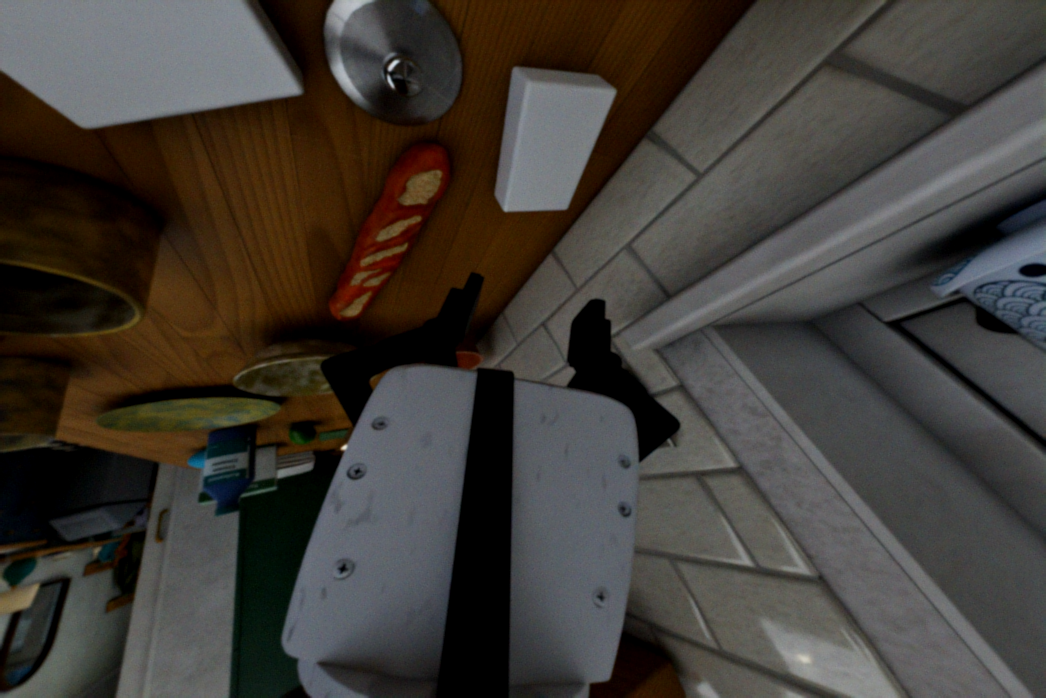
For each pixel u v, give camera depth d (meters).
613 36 0.184
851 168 0.156
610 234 0.288
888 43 0.143
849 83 0.154
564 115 0.195
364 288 0.311
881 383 0.274
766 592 0.204
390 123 0.198
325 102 0.179
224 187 0.209
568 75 0.189
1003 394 0.237
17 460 2.282
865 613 0.169
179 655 1.315
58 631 2.833
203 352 0.386
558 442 0.108
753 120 0.189
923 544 0.163
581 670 0.077
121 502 2.592
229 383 0.482
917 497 0.187
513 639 0.076
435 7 0.152
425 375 0.116
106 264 0.167
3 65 0.122
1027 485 0.219
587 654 0.079
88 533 2.487
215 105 0.149
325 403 0.690
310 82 0.169
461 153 0.228
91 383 0.388
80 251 0.159
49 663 2.722
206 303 0.307
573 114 0.196
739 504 0.213
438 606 0.076
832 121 0.160
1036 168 0.121
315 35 0.153
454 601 0.071
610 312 0.296
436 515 0.088
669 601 0.268
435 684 0.068
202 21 0.124
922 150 0.119
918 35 0.136
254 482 0.844
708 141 0.210
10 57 0.120
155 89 0.138
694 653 0.252
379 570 0.079
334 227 0.261
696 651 0.251
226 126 0.178
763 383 0.203
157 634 1.327
